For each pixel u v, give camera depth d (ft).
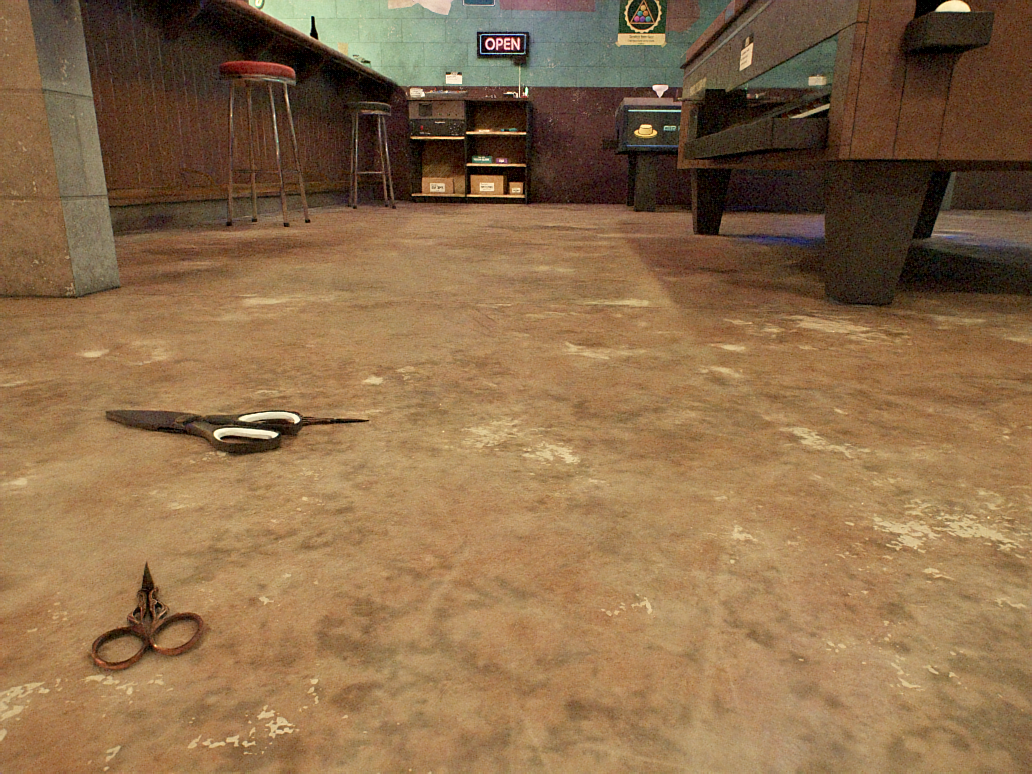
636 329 4.172
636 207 17.545
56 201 4.729
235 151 13.452
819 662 1.325
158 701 1.205
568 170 22.314
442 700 1.217
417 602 1.493
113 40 9.820
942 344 3.897
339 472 2.133
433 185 21.303
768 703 1.220
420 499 1.964
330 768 1.075
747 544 1.747
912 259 8.013
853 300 4.971
